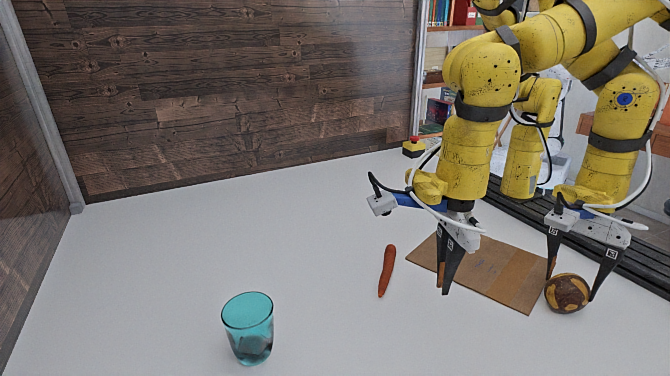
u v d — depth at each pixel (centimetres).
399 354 61.0
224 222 101.9
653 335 63.7
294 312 70.2
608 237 60.2
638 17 43.3
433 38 448.9
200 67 112.0
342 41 128.3
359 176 129.8
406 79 146.0
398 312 69.7
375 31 132.2
